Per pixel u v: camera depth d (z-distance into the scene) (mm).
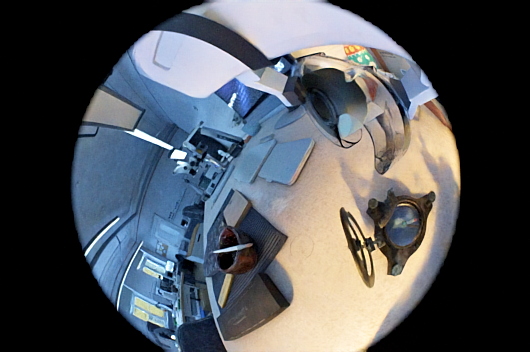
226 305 189
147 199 3103
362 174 141
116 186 1401
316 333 55
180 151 1201
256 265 208
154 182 3193
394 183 93
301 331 69
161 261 3222
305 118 376
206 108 1174
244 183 516
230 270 166
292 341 59
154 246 3299
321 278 114
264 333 92
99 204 697
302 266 145
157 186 3270
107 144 680
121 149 1223
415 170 67
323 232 152
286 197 258
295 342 55
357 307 53
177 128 3278
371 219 105
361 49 79
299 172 258
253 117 581
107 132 555
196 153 821
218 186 898
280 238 203
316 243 151
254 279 166
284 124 483
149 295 1295
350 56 123
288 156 310
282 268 168
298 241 177
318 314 78
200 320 188
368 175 132
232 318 131
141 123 1554
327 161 211
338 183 171
